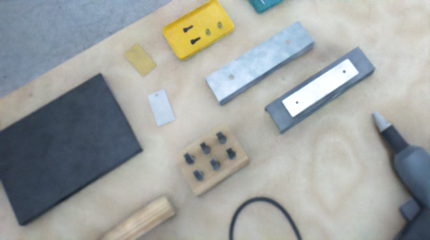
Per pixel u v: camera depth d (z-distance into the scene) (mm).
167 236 826
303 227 828
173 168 871
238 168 847
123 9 1944
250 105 916
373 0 1000
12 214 844
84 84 917
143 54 959
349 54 922
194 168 830
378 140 885
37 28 1916
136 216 815
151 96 924
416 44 960
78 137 877
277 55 924
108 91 911
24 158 863
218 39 965
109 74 946
